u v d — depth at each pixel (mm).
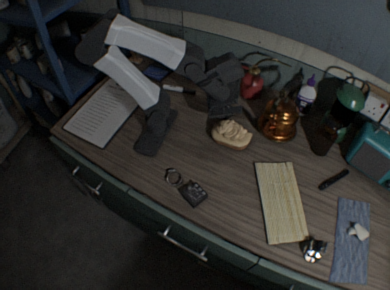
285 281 583
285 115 691
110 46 534
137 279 1251
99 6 1029
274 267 550
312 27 631
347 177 668
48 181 1638
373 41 535
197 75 562
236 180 679
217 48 911
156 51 523
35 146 1842
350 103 607
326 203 622
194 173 695
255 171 694
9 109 2002
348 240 546
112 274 1262
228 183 674
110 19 486
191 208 632
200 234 613
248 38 807
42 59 972
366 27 521
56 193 1580
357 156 630
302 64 766
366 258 505
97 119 823
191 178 686
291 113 687
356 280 472
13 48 1070
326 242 501
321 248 491
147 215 777
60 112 1324
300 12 616
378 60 565
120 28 466
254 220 607
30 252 1289
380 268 483
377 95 646
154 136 764
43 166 1719
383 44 521
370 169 616
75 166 879
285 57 784
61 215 1480
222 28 830
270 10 667
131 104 862
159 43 507
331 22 580
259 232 587
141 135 781
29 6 542
